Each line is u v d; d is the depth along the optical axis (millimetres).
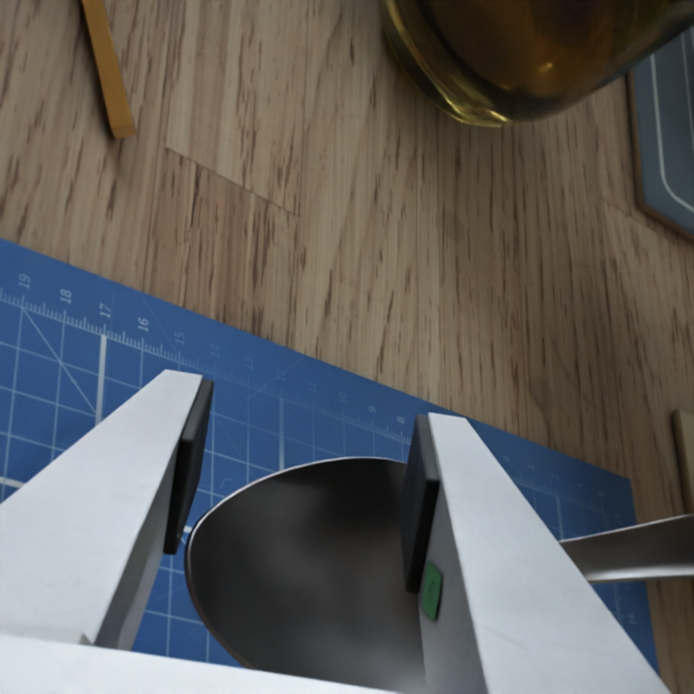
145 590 180
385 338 377
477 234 425
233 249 351
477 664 141
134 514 161
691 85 554
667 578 235
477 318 408
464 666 149
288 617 216
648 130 516
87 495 165
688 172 524
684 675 406
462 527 176
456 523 177
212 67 373
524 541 175
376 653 220
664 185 508
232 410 324
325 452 339
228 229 352
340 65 412
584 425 422
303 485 224
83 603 137
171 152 350
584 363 436
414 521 203
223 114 369
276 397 335
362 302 376
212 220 350
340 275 374
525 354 417
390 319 381
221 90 372
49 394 292
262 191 367
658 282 486
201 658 291
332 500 227
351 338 367
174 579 294
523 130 466
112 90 337
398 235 398
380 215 396
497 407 397
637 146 508
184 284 335
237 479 317
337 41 416
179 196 345
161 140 349
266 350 339
